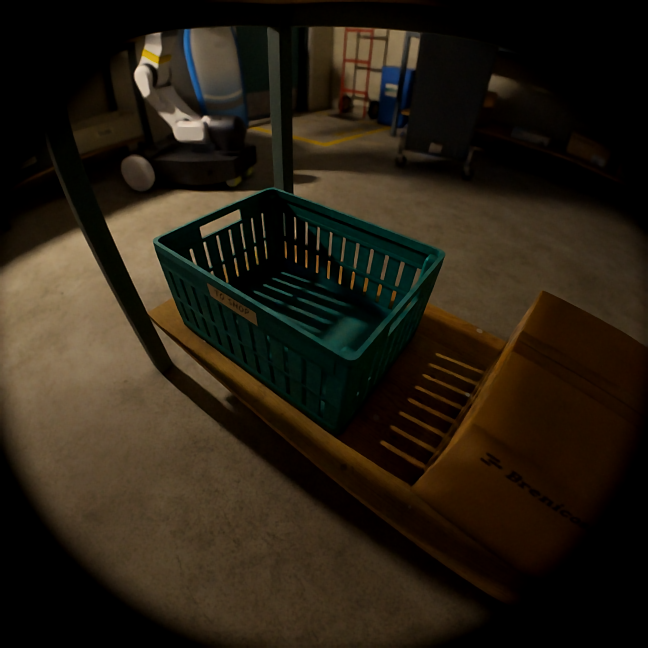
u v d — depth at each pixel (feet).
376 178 6.135
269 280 2.631
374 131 9.171
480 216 5.161
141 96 5.234
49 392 2.390
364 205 5.174
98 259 1.739
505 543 1.158
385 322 1.330
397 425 1.758
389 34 8.852
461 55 4.874
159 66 4.394
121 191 5.372
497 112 8.405
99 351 2.743
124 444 2.148
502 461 0.929
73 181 1.406
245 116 8.569
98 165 6.525
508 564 1.229
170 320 2.266
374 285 2.250
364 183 5.899
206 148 5.481
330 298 2.499
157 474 2.020
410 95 9.084
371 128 9.465
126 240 4.134
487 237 4.629
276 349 1.502
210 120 4.903
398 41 8.841
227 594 1.559
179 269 1.685
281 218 2.448
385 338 1.436
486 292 3.636
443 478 1.220
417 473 1.566
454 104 5.538
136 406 2.377
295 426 1.727
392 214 4.983
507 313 3.384
